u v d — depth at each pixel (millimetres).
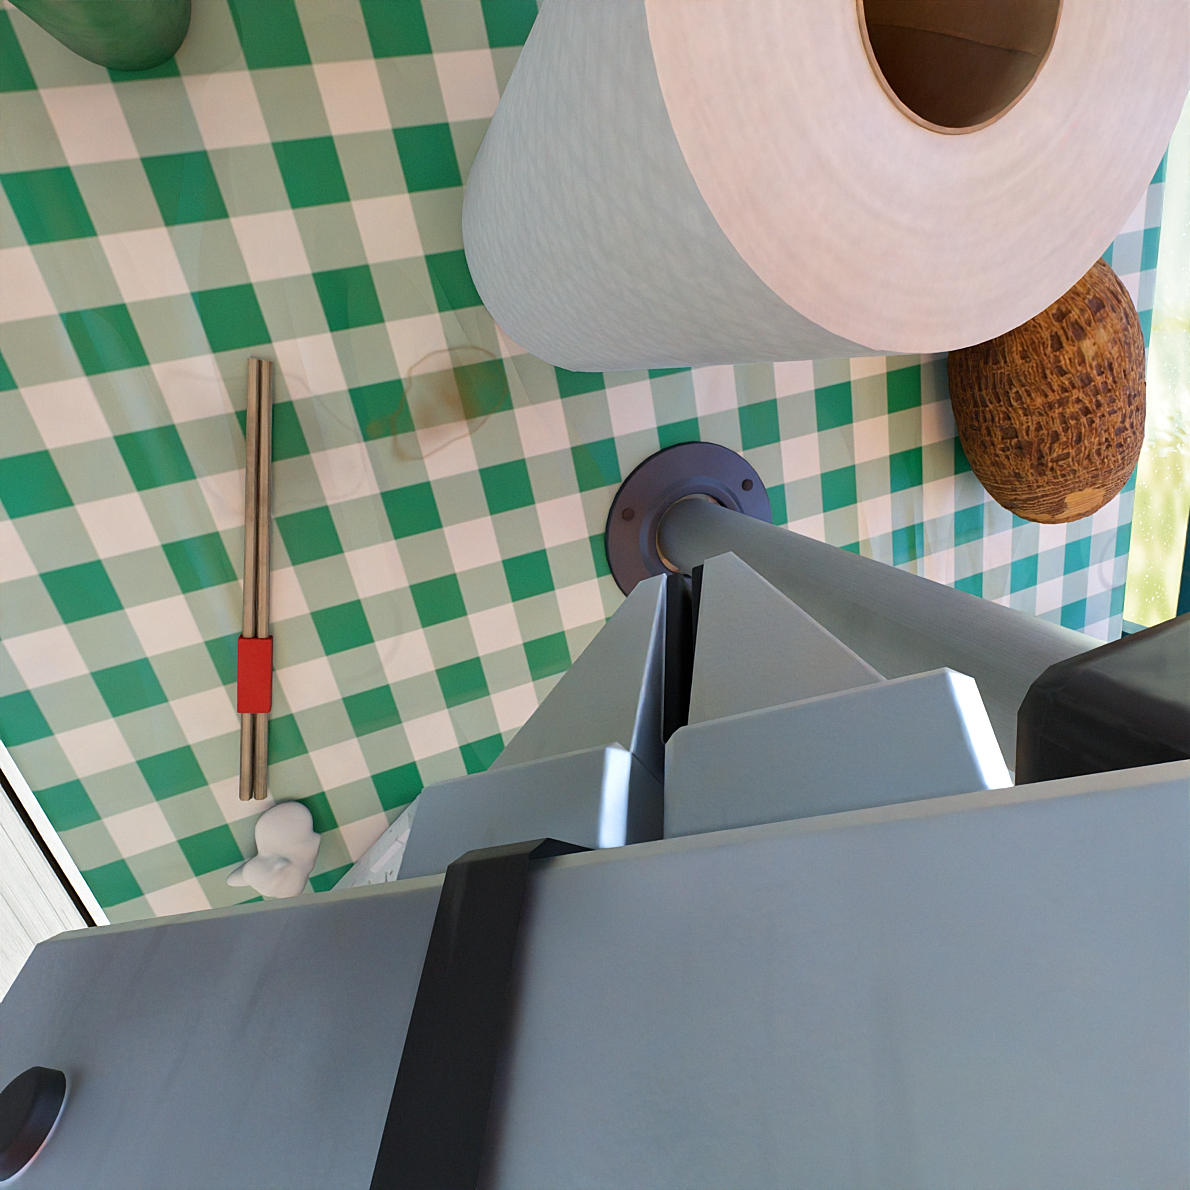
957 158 129
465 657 371
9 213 260
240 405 303
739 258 122
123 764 331
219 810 353
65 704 316
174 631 322
